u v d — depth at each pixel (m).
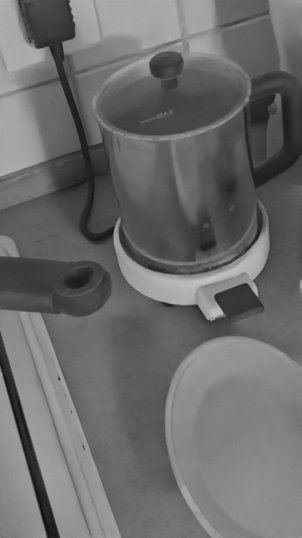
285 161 0.525
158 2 0.583
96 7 0.568
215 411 0.449
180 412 0.445
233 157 0.456
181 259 0.497
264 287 0.529
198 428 0.442
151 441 0.449
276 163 0.525
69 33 0.546
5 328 0.531
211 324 0.511
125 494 0.426
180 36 0.609
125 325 0.523
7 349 0.515
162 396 0.473
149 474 0.433
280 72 0.482
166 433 0.429
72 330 0.527
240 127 0.449
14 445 0.455
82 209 0.629
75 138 0.634
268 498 0.402
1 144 0.613
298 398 0.443
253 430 0.435
